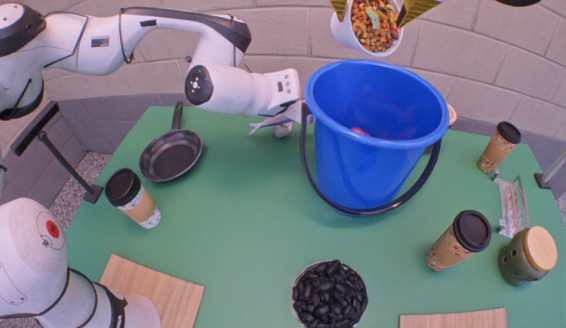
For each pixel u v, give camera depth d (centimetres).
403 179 43.9
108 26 30.1
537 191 52.6
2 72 18.2
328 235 51.8
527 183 55.1
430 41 72.8
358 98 55.7
